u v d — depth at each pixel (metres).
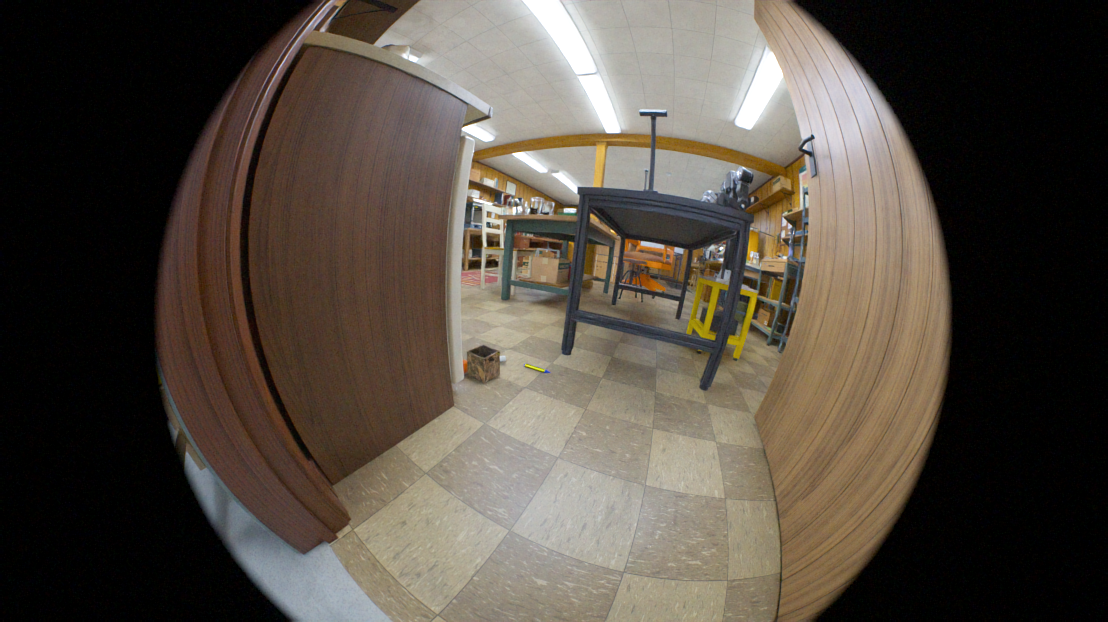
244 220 0.096
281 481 0.099
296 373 0.213
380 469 0.352
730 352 1.299
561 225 1.648
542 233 2.348
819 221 0.326
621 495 0.398
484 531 0.292
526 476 0.440
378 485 0.311
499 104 1.881
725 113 1.212
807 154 0.281
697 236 1.285
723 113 1.228
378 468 0.352
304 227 0.192
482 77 1.330
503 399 0.711
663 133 2.079
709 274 3.485
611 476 0.453
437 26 0.521
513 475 0.438
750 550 0.176
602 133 2.464
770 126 0.997
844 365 0.209
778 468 0.330
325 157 0.176
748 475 0.383
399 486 0.332
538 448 0.530
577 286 0.979
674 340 0.856
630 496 0.394
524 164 4.078
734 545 0.208
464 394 0.702
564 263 1.958
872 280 0.128
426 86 0.265
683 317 2.155
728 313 0.735
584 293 2.745
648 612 0.127
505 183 4.875
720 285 1.100
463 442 0.508
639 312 2.117
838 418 0.182
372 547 0.175
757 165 1.705
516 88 1.570
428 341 0.511
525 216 1.666
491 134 2.676
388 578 0.132
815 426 0.254
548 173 4.586
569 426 0.622
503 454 0.495
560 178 4.691
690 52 0.653
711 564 0.187
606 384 0.863
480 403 0.673
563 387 0.819
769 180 1.980
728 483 0.379
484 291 2.277
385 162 0.285
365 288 0.333
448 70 1.124
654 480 0.433
